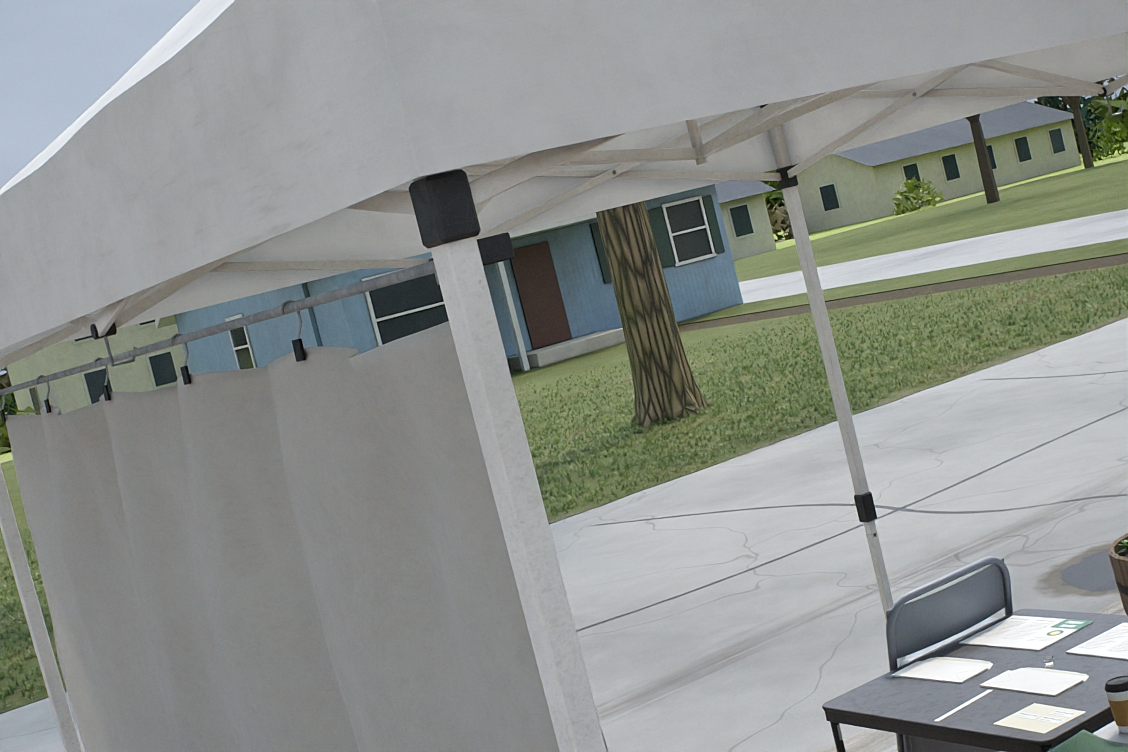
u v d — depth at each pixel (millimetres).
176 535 2625
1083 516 8214
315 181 1573
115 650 3080
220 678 2576
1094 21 1823
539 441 17951
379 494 1839
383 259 3991
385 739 1950
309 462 1941
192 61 1766
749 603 8236
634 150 2952
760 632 7614
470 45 1407
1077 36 1807
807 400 15727
